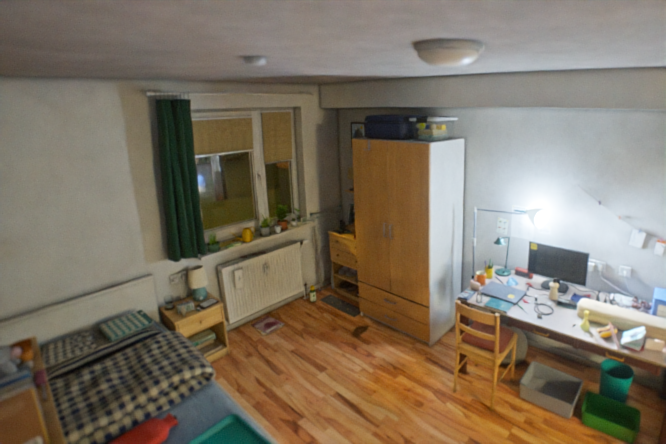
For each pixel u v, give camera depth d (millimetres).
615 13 954
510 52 1748
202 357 2243
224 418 1853
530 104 2710
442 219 3213
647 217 2554
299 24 1108
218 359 3051
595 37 1306
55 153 2317
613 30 1173
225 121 3390
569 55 1803
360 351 3218
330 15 1009
